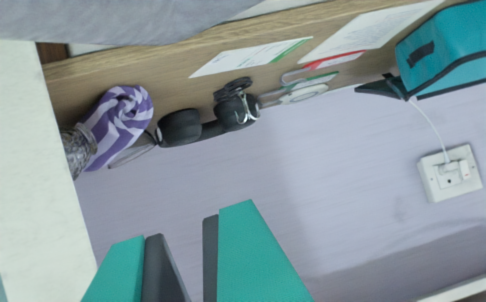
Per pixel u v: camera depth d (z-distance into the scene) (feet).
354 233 7.097
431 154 7.362
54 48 4.929
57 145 4.569
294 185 7.053
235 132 7.017
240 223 0.386
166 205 6.800
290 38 5.422
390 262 7.125
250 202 0.399
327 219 7.067
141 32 4.531
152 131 6.640
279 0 5.270
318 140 7.160
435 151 7.375
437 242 7.244
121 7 4.274
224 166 6.952
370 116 7.296
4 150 4.504
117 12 4.280
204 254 0.380
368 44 6.075
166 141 6.329
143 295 0.370
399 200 7.230
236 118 6.292
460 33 5.720
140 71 5.152
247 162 6.998
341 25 5.479
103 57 4.924
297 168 7.082
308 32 5.414
